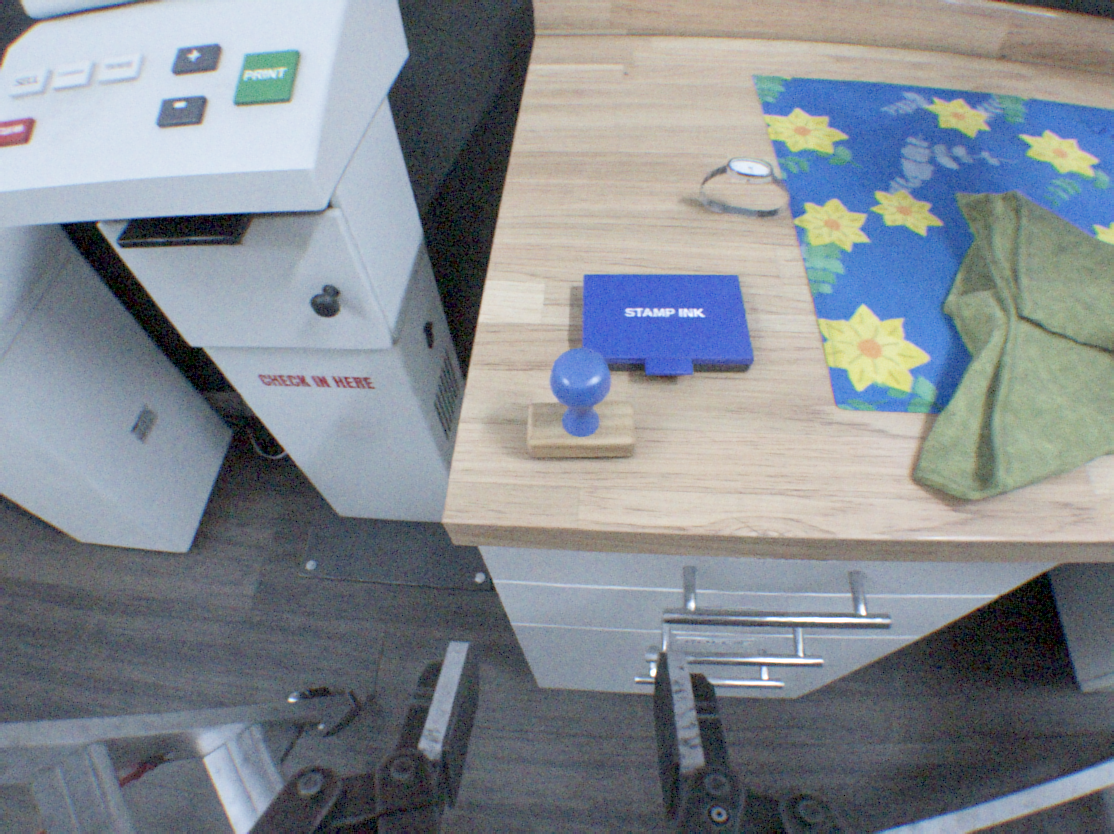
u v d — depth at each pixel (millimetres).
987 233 438
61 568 1280
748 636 629
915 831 838
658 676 158
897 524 331
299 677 1143
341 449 1047
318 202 477
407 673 1144
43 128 481
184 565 1279
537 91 598
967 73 608
